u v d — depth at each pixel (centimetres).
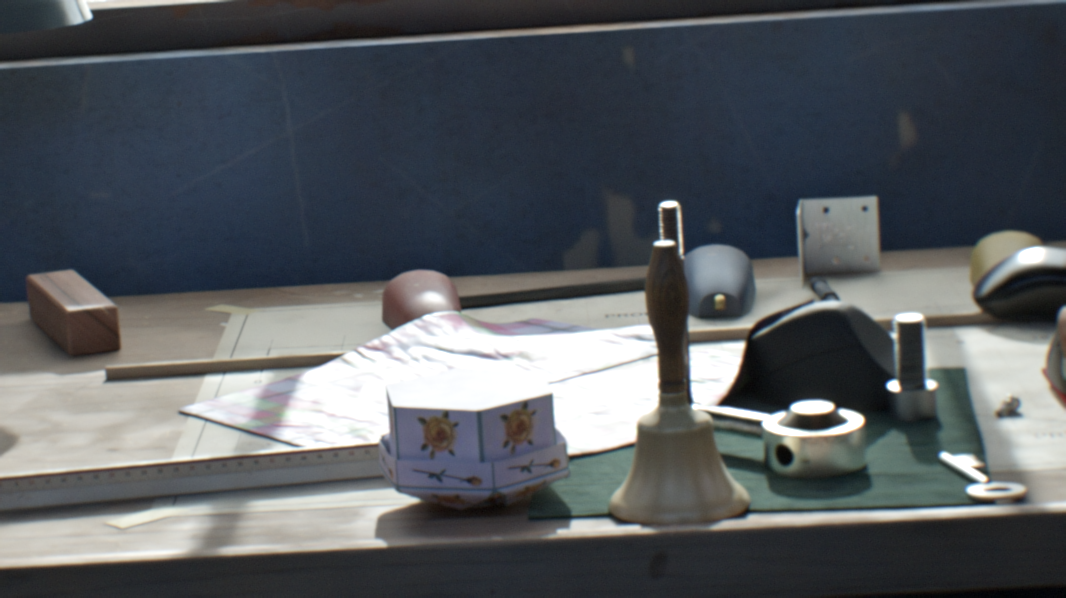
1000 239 233.9
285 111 258.9
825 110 256.6
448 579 172.8
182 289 261.7
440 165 259.0
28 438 208.9
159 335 238.4
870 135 256.8
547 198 258.9
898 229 257.8
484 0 262.0
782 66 256.3
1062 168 256.4
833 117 256.7
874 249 243.0
